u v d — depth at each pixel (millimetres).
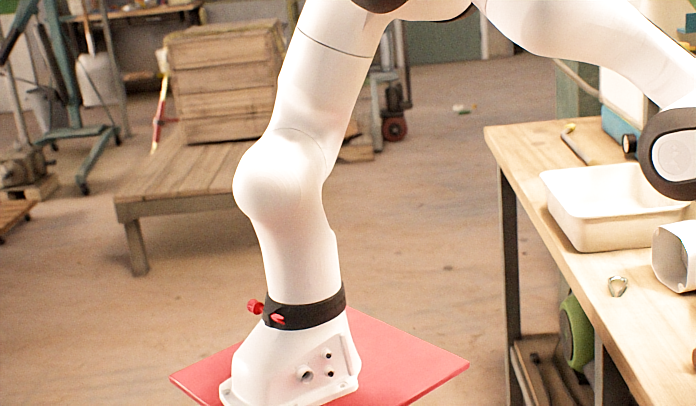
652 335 1057
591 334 1990
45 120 6577
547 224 1460
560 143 1942
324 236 1102
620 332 1072
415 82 7394
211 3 5834
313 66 998
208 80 4078
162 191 3520
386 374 1184
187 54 4034
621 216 1288
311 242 1088
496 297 3132
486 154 4981
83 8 6231
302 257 1095
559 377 2102
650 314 1110
